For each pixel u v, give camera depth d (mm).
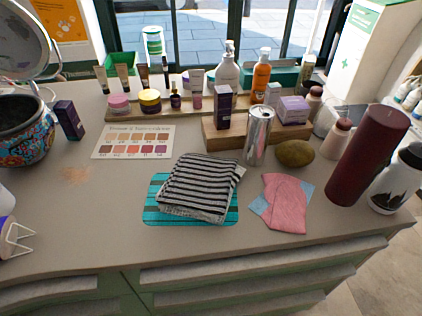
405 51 2129
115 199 563
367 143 440
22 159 564
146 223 520
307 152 600
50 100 850
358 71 2268
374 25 1983
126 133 726
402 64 2162
